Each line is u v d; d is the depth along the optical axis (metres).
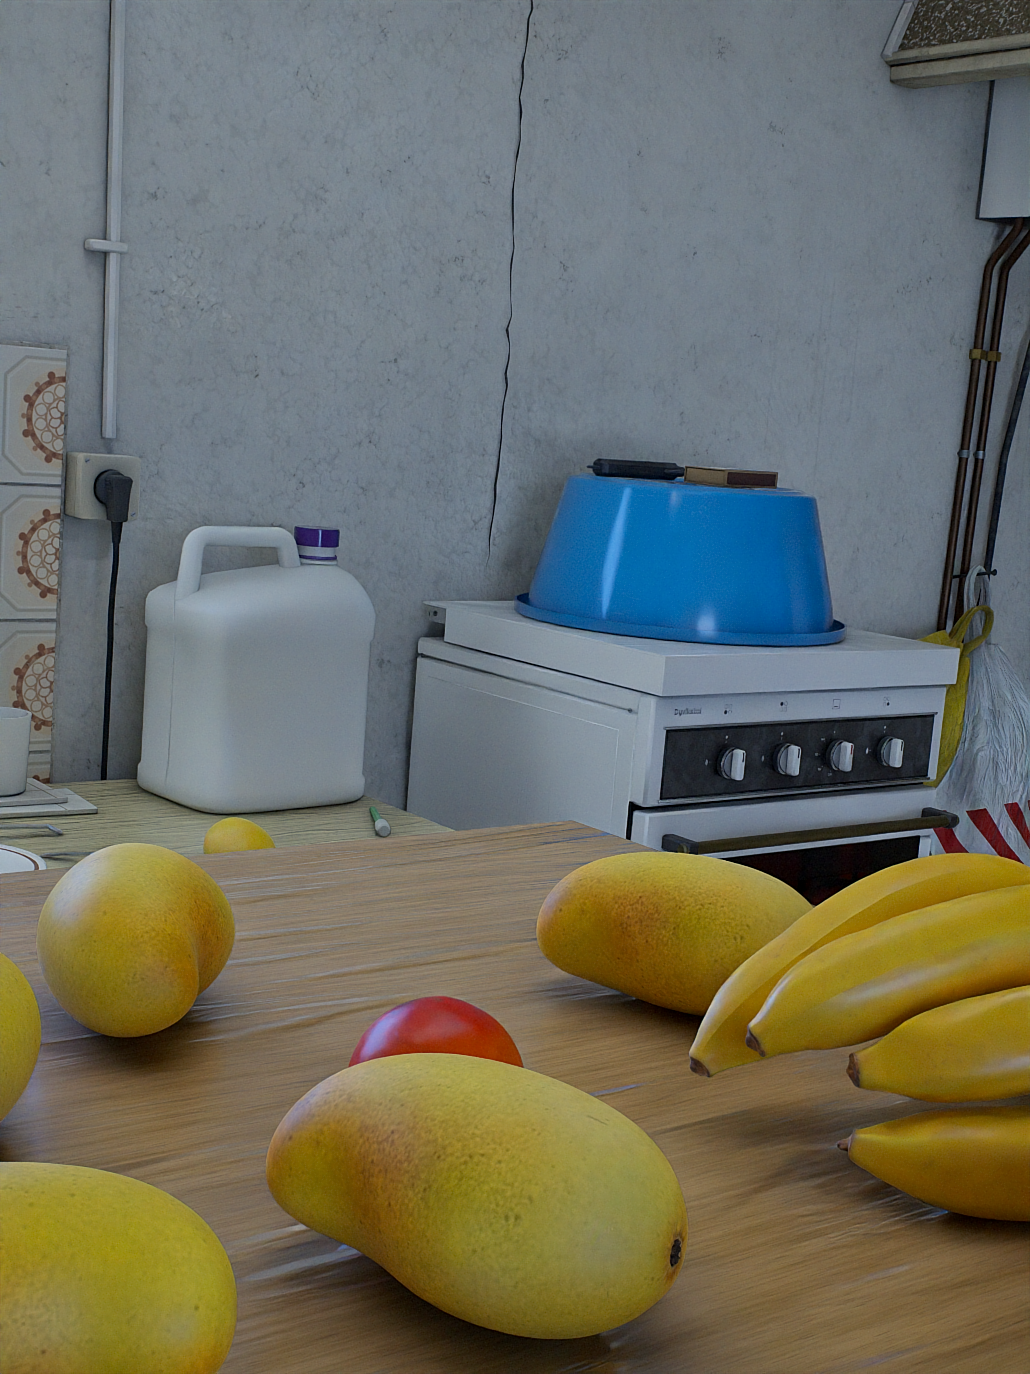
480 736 2.288
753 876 0.736
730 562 2.170
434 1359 0.460
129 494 2.054
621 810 2.080
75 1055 0.646
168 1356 0.382
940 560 3.032
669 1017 0.739
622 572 2.184
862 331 2.830
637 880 0.738
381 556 2.366
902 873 0.643
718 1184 0.580
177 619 2.020
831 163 2.729
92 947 0.636
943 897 0.636
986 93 2.908
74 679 2.136
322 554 2.118
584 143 2.449
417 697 2.396
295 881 0.900
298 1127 0.495
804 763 2.193
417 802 2.404
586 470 2.547
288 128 2.182
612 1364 0.464
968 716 2.982
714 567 2.166
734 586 2.169
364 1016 0.711
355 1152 0.482
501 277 2.404
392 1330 0.472
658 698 2.036
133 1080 0.627
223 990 0.728
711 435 2.678
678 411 2.631
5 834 1.855
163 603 2.042
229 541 2.047
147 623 2.073
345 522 2.324
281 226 2.199
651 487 2.186
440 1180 0.460
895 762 2.251
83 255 2.056
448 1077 0.486
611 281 2.517
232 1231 0.521
